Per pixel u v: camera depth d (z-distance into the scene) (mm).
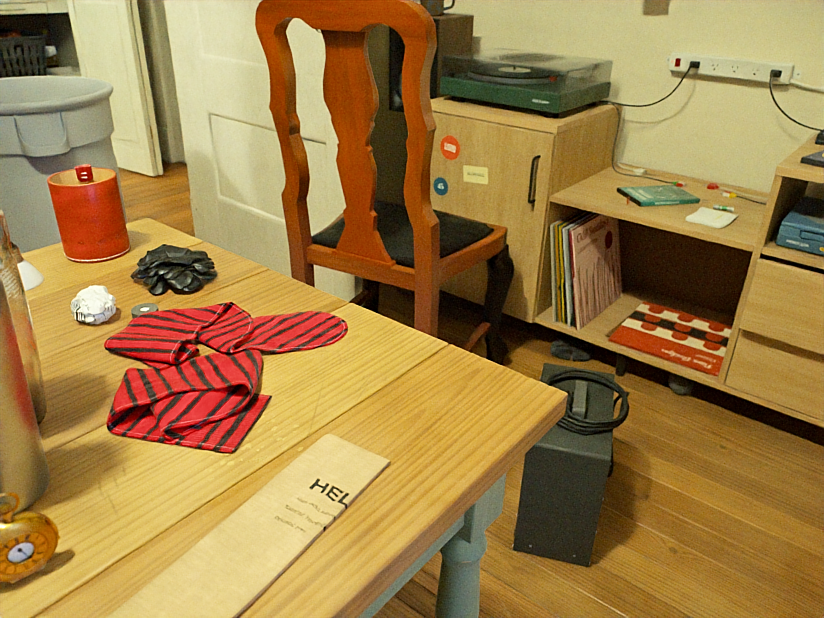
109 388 648
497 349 1996
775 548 1443
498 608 1295
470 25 2283
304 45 2033
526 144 1887
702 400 1931
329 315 786
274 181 2368
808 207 1673
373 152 2952
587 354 2106
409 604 1298
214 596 435
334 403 636
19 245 2197
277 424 605
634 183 2043
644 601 1316
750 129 1968
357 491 526
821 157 1531
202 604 429
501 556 1408
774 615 1294
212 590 440
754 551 1435
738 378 1756
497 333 1976
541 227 1953
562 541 1371
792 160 1556
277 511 505
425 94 1326
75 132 2124
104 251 905
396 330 763
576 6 2162
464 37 2271
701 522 1507
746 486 1615
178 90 2620
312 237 1710
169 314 754
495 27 2369
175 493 525
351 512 512
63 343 721
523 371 2044
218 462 558
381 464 555
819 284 1520
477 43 2437
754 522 1510
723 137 2023
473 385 668
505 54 2088
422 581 1347
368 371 686
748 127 1969
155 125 3594
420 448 580
